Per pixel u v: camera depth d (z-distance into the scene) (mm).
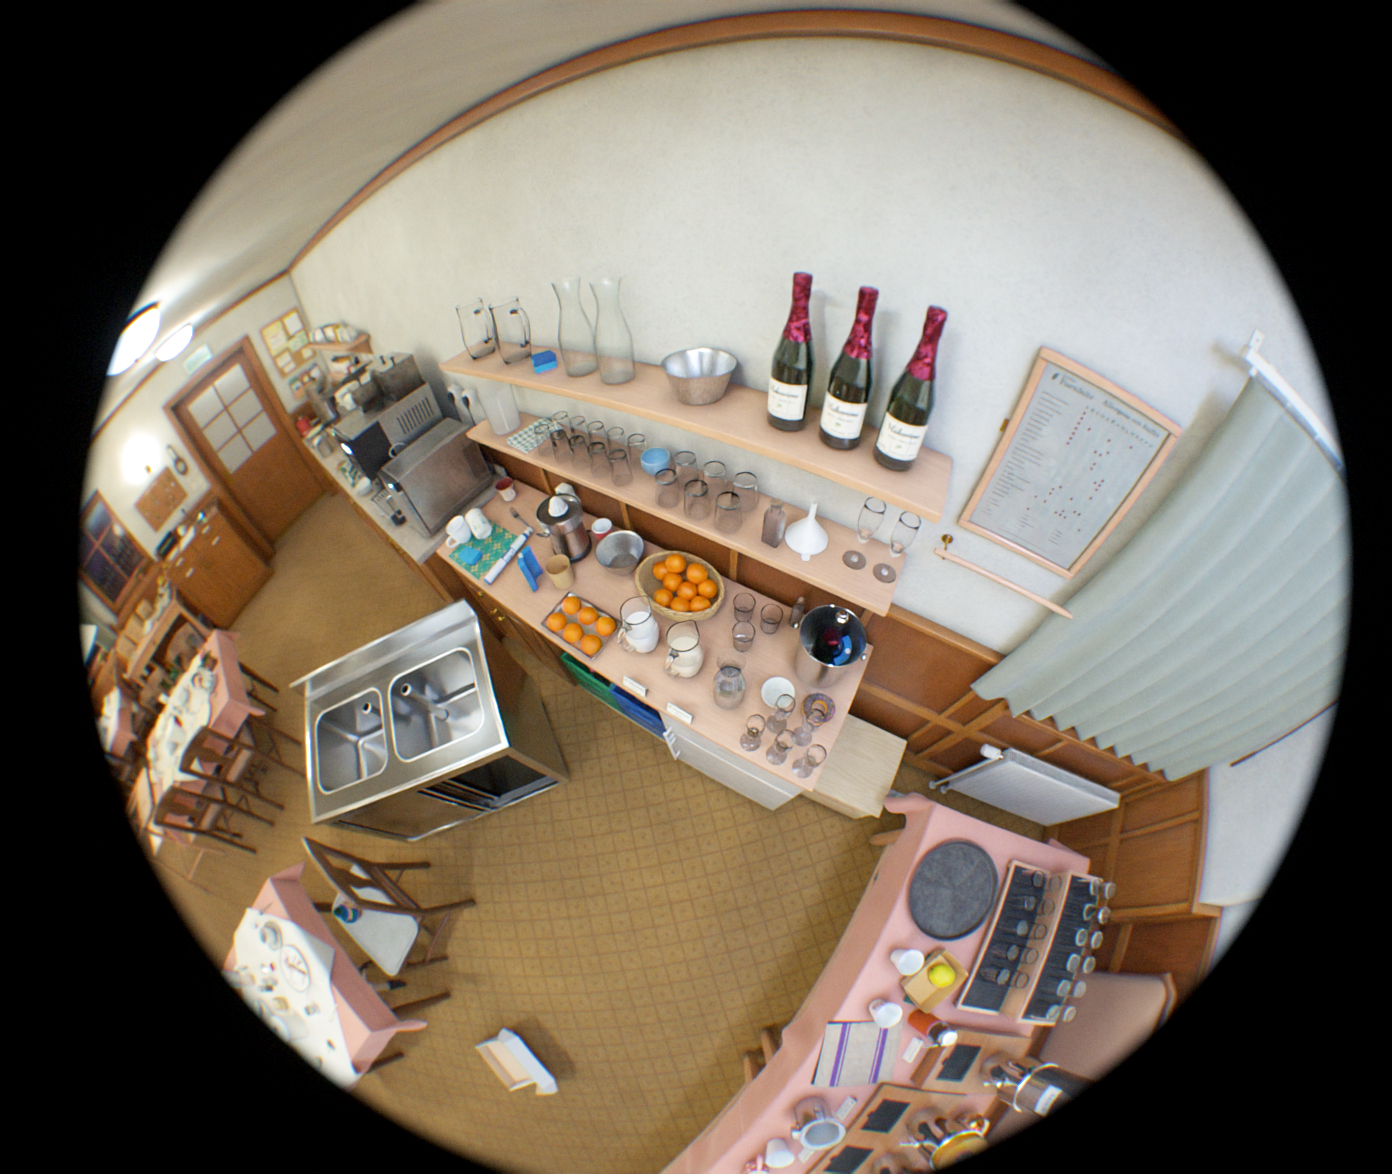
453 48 207
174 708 955
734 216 633
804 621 1192
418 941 1191
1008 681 1010
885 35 230
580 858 1610
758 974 1270
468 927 1306
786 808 1783
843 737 1674
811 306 711
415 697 1311
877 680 1520
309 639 2262
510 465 1885
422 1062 696
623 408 897
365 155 509
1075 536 697
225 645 1449
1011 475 714
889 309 635
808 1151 349
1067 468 622
